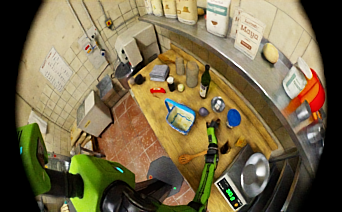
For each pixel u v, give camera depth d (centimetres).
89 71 130.5
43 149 6.3
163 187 90.0
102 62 140.7
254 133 59.3
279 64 23.0
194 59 93.3
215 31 33.6
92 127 151.2
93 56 121.4
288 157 27.8
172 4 42.4
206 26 36.6
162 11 54.8
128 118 192.4
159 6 51.0
